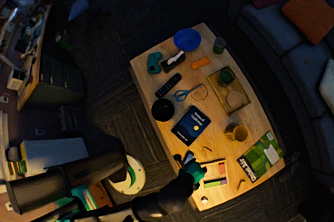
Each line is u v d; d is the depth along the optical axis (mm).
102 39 1569
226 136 606
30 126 939
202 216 933
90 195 513
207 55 698
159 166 1123
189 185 294
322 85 421
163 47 777
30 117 976
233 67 650
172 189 253
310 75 516
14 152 588
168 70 714
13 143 674
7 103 728
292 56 576
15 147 619
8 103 740
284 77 738
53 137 1191
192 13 1276
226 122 621
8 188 240
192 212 966
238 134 586
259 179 518
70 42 1800
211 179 586
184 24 1278
